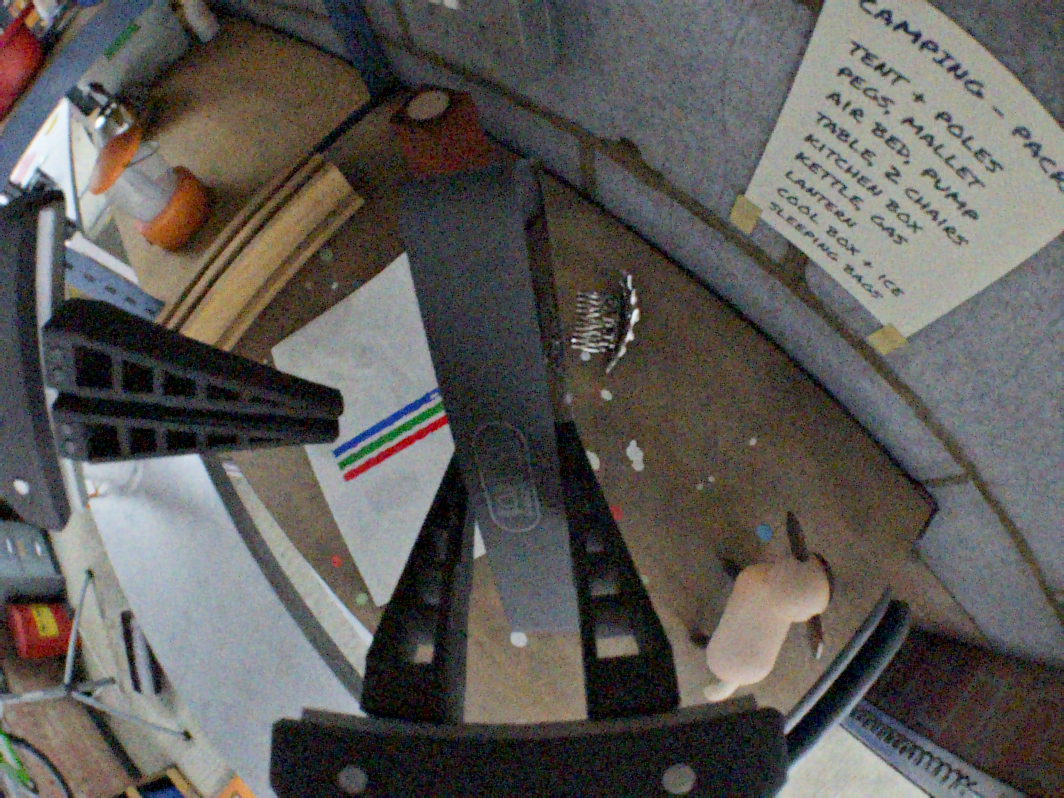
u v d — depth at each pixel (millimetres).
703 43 211
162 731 1083
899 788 922
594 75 301
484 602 386
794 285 335
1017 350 182
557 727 84
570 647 371
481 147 432
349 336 447
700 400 408
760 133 241
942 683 483
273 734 71
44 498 83
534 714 359
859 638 419
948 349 238
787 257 316
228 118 559
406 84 522
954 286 199
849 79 161
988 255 163
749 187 286
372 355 440
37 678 918
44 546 1308
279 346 451
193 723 1175
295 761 66
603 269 441
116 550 534
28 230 58
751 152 261
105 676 1147
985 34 81
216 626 499
